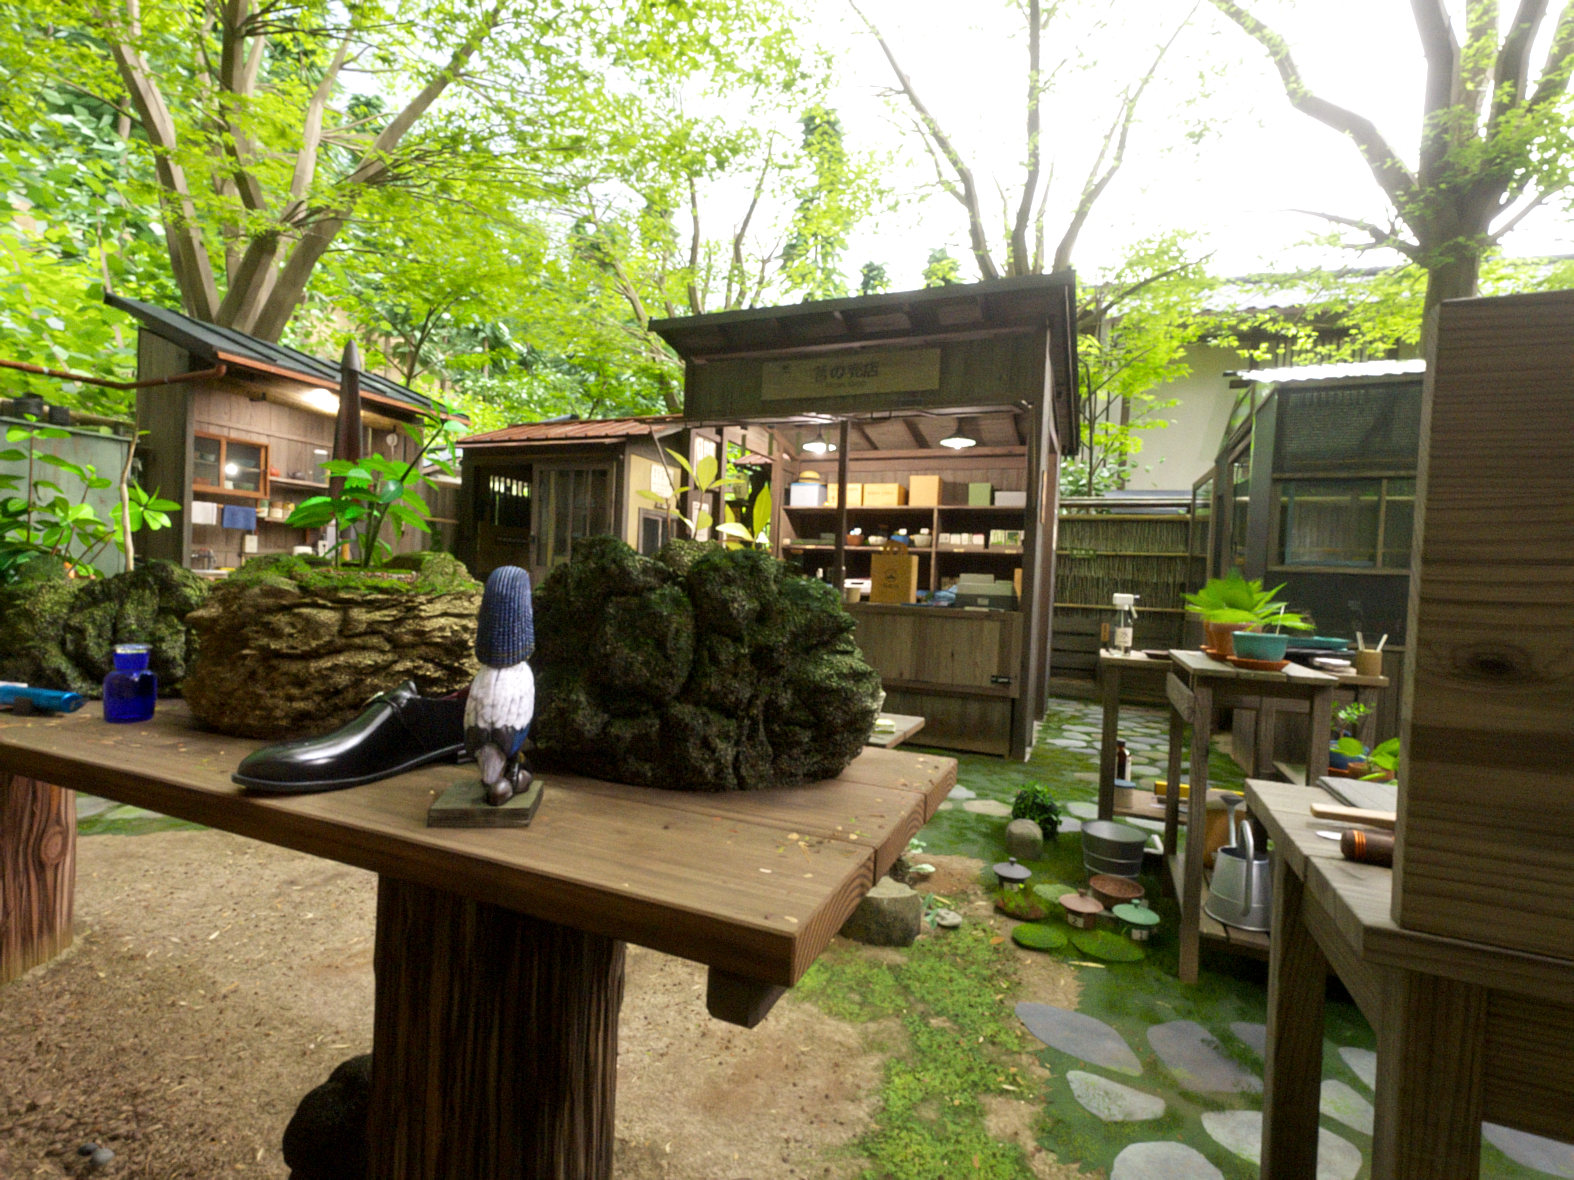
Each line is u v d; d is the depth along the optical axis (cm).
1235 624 196.0
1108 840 230.8
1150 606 723.2
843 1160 119.8
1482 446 47.9
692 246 843.5
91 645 120.9
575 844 66.5
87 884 207.7
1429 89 516.8
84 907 194.4
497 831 69.0
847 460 451.6
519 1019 89.6
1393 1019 52.5
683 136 554.7
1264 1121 86.3
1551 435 46.6
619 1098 131.3
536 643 96.0
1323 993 81.5
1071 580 752.4
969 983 174.6
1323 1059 153.1
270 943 179.4
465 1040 87.3
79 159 2647.4
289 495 572.1
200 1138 119.2
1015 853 256.2
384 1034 90.5
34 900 162.2
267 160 630.0
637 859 63.6
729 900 56.3
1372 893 55.5
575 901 58.8
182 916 191.3
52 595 121.6
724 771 83.7
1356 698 223.7
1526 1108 50.2
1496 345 47.6
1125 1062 148.0
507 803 71.2
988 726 415.9
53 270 1170.7
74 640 121.1
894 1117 129.8
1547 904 46.7
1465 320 48.2
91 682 121.9
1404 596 361.9
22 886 159.5
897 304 409.2
